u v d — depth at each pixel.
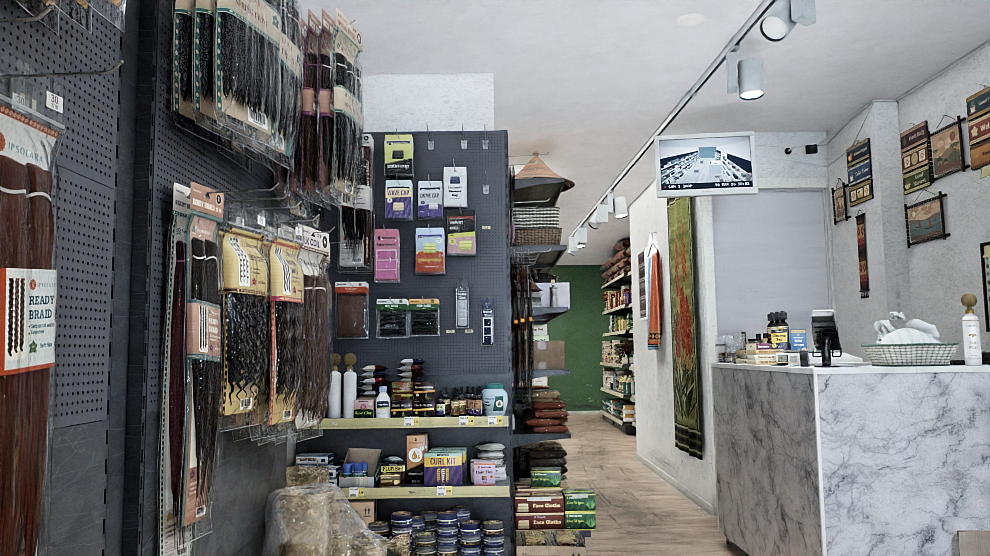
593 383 12.565
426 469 3.378
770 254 5.019
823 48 3.655
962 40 3.582
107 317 1.323
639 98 4.346
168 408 1.540
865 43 3.602
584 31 3.423
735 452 3.797
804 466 2.951
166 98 1.577
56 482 1.163
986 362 3.039
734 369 3.795
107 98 1.333
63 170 1.193
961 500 2.810
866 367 2.854
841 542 2.793
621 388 9.754
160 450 1.526
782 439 3.173
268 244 1.981
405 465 3.460
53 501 1.155
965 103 3.784
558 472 3.986
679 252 5.426
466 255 3.754
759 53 3.706
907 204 4.324
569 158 5.681
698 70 3.921
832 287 4.963
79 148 1.240
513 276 3.902
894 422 2.836
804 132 5.064
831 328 2.932
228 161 1.942
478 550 3.295
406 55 3.671
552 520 3.732
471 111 3.896
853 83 4.147
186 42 1.608
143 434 1.457
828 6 3.205
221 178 1.890
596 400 12.539
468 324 3.680
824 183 5.017
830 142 5.001
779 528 3.220
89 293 1.265
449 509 3.636
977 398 2.846
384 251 3.675
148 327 1.482
